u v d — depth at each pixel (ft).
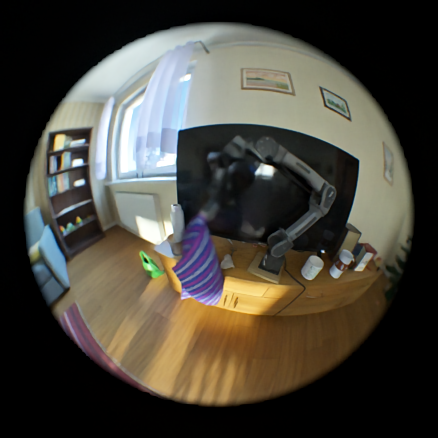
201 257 0.833
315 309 1.245
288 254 1.712
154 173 3.337
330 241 1.274
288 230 1.205
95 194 3.502
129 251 3.462
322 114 1.030
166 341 1.050
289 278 1.221
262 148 0.829
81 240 2.589
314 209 1.015
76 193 2.242
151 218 3.197
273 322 1.576
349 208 0.973
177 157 1.583
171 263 1.711
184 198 1.822
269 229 1.576
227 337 1.348
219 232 1.860
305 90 0.861
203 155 1.463
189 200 1.807
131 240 4.123
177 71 0.833
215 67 1.117
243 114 1.718
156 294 2.182
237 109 1.695
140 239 4.323
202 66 1.125
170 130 1.599
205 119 1.973
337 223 1.141
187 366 0.560
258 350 0.945
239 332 1.458
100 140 2.235
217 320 1.769
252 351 0.947
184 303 2.121
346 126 0.808
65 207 1.641
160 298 2.102
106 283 1.810
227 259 1.434
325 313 1.221
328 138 1.254
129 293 1.905
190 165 1.576
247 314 1.903
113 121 2.627
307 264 1.179
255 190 1.440
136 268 2.820
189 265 0.889
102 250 2.980
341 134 1.013
